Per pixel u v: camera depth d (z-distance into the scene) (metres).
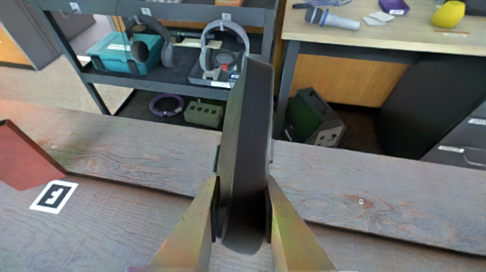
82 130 0.522
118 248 0.353
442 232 0.358
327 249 0.345
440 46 0.671
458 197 0.396
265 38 0.726
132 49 0.812
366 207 0.387
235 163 0.123
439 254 0.338
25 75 2.015
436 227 0.363
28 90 1.867
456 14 0.696
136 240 0.360
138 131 0.516
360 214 0.379
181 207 0.395
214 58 0.772
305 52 1.282
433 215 0.376
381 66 1.328
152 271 0.068
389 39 0.693
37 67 2.031
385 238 0.354
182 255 0.078
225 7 0.683
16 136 0.345
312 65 1.422
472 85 0.840
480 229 0.360
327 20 0.735
